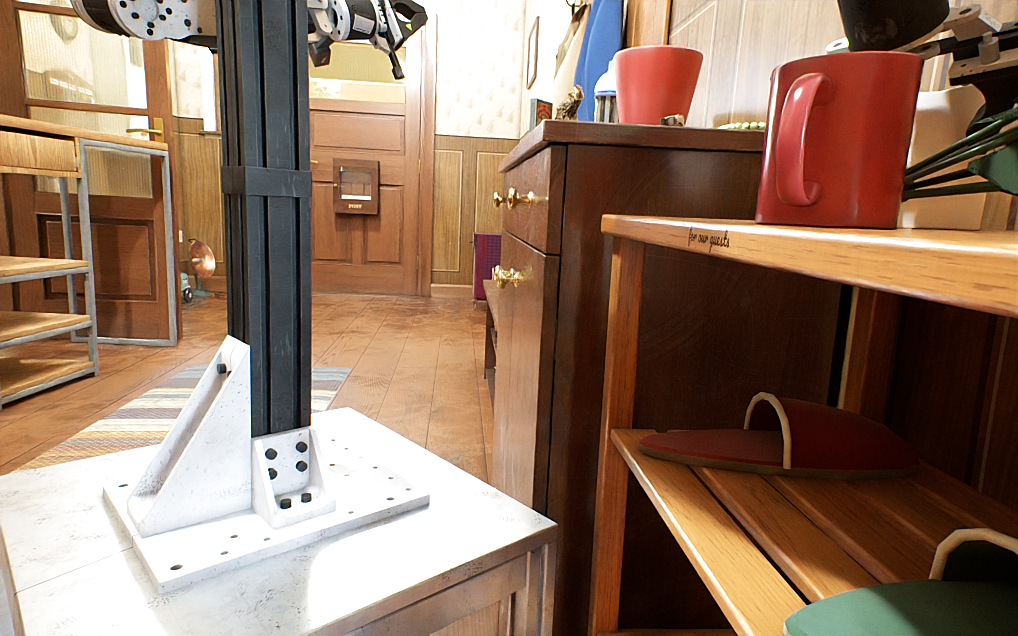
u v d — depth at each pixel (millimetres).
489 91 5107
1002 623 366
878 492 550
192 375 2750
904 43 425
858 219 381
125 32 661
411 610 538
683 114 795
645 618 829
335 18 880
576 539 803
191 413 634
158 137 3208
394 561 566
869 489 555
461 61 5054
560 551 804
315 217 5157
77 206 3222
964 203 483
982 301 189
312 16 815
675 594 827
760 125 740
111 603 503
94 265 3280
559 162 728
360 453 773
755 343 782
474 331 3977
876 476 575
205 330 3661
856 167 376
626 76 790
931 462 656
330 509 626
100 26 677
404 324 4096
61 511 638
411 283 5301
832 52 472
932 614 367
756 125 739
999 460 581
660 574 821
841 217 381
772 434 642
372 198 5049
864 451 573
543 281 750
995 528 502
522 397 934
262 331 622
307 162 617
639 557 814
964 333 620
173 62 4860
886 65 367
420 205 5203
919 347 675
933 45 425
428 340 3659
